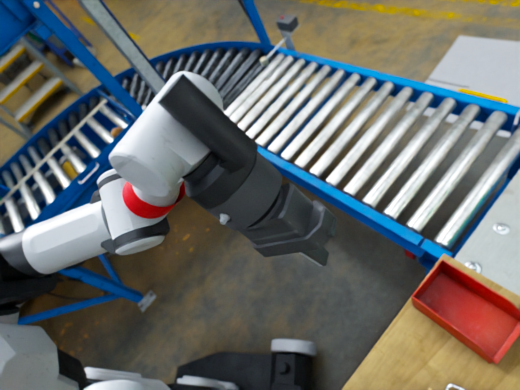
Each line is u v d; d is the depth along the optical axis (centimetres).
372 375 74.3
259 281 184.6
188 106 28.1
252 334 171.0
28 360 52.8
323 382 146.9
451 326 66.5
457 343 70.9
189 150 31.3
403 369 72.5
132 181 33.0
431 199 106.7
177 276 209.5
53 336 226.7
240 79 187.2
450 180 107.3
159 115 30.9
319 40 271.5
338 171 126.8
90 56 125.9
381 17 254.4
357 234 175.0
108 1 555.8
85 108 248.0
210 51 214.8
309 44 274.3
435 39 220.9
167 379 177.6
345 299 160.9
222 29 347.7
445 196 106.5
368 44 245.2
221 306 186.4
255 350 166.3
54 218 57.0
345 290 163.0
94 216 54.5
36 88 485.7
